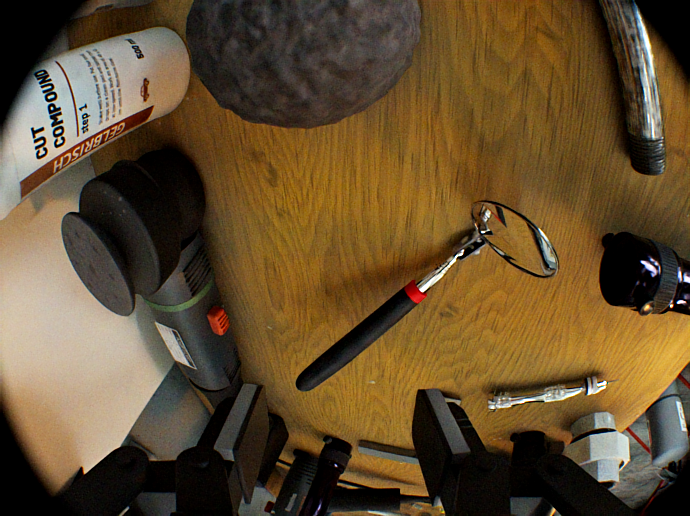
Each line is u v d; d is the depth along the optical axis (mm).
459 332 235
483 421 300
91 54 101
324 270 236
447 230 189
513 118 140
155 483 58
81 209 166
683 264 119
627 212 143
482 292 208
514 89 131
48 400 208
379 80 105
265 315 289
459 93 141
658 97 88
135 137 210
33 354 195
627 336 190
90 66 100
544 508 59
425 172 172
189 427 495
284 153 188
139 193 158
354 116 164
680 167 113
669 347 180
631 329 185
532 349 224
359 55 91
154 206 164
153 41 134
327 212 206
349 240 214
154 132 203
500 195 166
